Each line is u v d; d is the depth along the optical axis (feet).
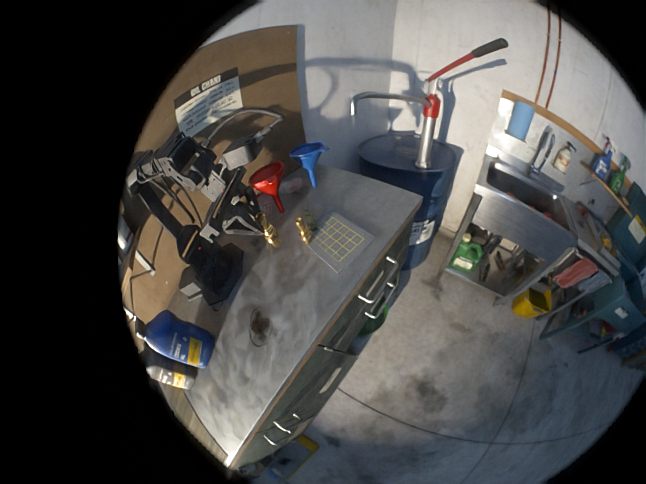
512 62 1.422
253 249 1.327
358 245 1.424
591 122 1.198
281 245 1.383
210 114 0.644
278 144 1.714
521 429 1.799
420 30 1.581
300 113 1.717
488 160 2.865
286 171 2.067
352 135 2.976
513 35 0.888
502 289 3.733
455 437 2.034
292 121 1.692
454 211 4.758
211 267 0.883
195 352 0.473
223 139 0.978
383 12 1.129
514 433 1.775
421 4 0.934
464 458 1.558
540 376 2.722
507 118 2.344
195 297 0.870
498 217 2.392
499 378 2.911
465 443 1.880
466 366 3.184
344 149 3.005
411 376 3.063
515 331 3.652
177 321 0.395
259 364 0.757
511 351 3.320
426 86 1.688
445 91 2.593
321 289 1.179
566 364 2.725
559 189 2.569
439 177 2.646
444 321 3.882
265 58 0.713
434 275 4.649
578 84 0.846
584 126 1.386
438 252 5.124
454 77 2.265
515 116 1.951
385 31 1.618
